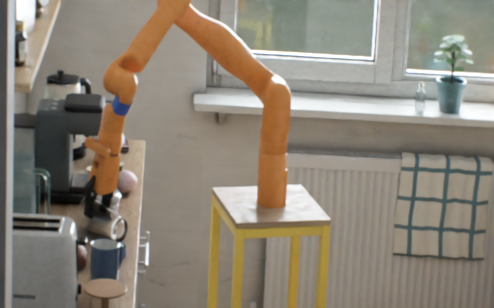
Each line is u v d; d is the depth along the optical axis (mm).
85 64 5823
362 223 5919
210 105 5745
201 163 5935
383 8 5917
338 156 5856
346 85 5999
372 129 5939
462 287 6006
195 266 6029
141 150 5213
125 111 4321
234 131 5913
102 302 3871
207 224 5992
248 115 5901
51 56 5809
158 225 5983
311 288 5969
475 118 5815
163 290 6045
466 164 5882
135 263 4236
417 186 5893
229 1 5879
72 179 4712
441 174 5885
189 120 5893
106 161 4338
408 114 5800
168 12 4407
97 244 4086
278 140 4594
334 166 5860
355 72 5969
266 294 5970
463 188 5897
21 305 3805
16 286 3794
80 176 4727
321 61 5952
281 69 5951
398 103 5940
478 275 5998
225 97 5841
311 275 5957
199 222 5989
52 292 3803
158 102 5871
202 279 6043
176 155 5922
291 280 4910
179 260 6020
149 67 5838
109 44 5810
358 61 5980
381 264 5961
